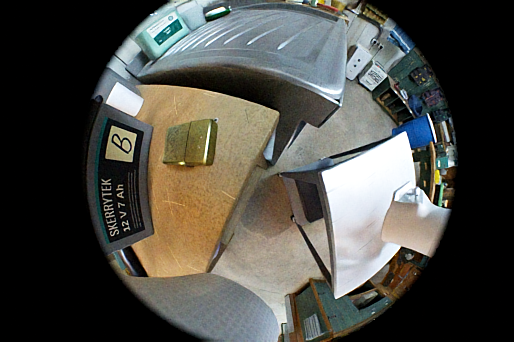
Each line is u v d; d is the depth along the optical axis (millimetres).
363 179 150
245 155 76
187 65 70
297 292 752
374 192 146
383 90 765
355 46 546
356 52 563
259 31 85
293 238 875
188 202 73
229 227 691
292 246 863
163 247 65
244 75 74
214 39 85
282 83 69
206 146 64
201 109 82
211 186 74
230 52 69
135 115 89
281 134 205
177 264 63
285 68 62
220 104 82
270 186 937
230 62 65
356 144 967
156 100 89
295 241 870
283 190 931
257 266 835
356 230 139
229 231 687
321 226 881
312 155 961
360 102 1035
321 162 732
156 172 76
